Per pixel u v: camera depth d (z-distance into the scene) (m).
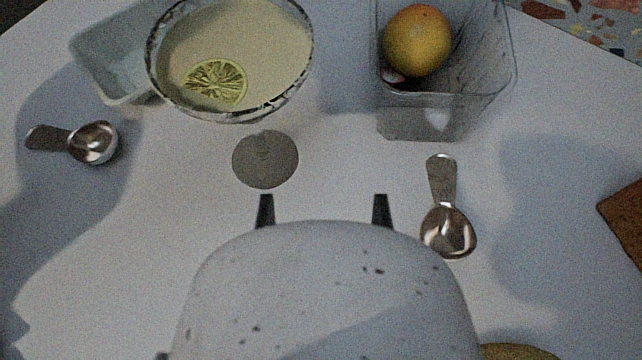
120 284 0.389
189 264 0.395
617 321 0.359
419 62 0.422
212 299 0.090
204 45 0.296
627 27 0.448
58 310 0.381
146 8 0.489
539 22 0.503
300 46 0.292
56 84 0.492
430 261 0.098
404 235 0.104
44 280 0.394
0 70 0.504
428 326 0.081
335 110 0.461
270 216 0.126
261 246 0.096
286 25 0.301
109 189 0.431
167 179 0.433
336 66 0.486
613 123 0.441
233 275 0.092
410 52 0.417
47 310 0.382
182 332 0.090
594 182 0.413
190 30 0.303
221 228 0.409
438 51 0.416
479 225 0.400
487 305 0.369
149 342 0.367
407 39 0.412
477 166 0.426
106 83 0.456
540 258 0.384
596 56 0.478
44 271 0.397
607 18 0.454
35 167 0.445
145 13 0.492
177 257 0.398
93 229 0.413
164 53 0.295
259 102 0.274
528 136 0.438
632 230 0.366
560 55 0.481
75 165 0.445
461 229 0.386
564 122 0.443
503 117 0.449
